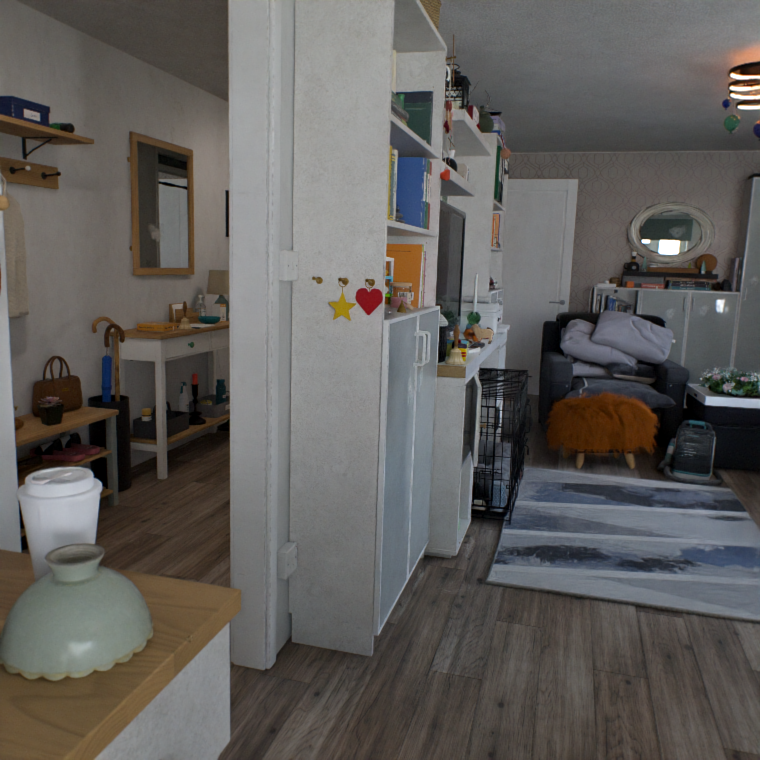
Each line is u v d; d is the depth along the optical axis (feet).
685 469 13.532
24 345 10.568
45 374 10.536
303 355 6.907
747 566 9.624
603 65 12.174
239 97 6.086
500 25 10.315
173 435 13.204
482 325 13.386
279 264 6.520
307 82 6.487
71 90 11.125
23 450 10.707
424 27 7.736
